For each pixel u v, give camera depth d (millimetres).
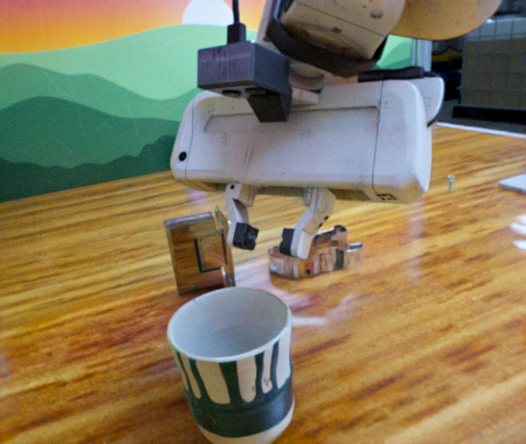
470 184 766
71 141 964
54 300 526
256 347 327
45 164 957
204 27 999
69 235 724
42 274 596
